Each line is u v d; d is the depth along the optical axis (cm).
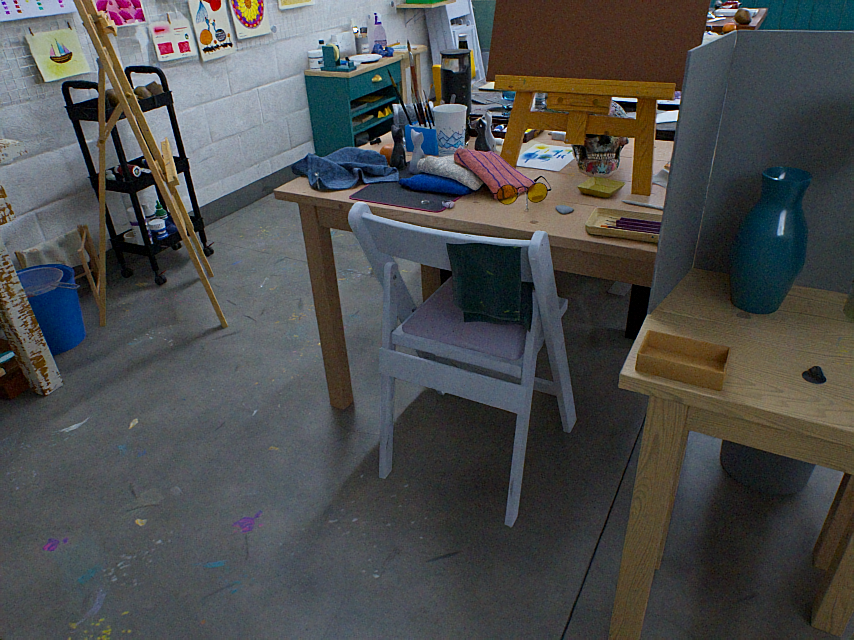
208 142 328.2
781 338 95.4
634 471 173.5
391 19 449.4
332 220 166.5
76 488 178.2
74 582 151.6
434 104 227.0
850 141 95.1
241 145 349.2
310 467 180.8
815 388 85.0
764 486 163.5
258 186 367.5
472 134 197.1
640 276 132.7
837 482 166.7
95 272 281.9
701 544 152.3
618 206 144.0
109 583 150.9
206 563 154.5
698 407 86.5
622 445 182.4
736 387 86.0
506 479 173.3
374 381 214.2
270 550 156.9
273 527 163.0
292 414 201.4
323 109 385.0
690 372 86.1
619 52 144.3
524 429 149.6
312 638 136.6
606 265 135.2
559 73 151.0
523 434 149.8
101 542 161.5
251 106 349.3
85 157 262.2
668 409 93.6
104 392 216.3
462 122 164.1
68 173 266.7
